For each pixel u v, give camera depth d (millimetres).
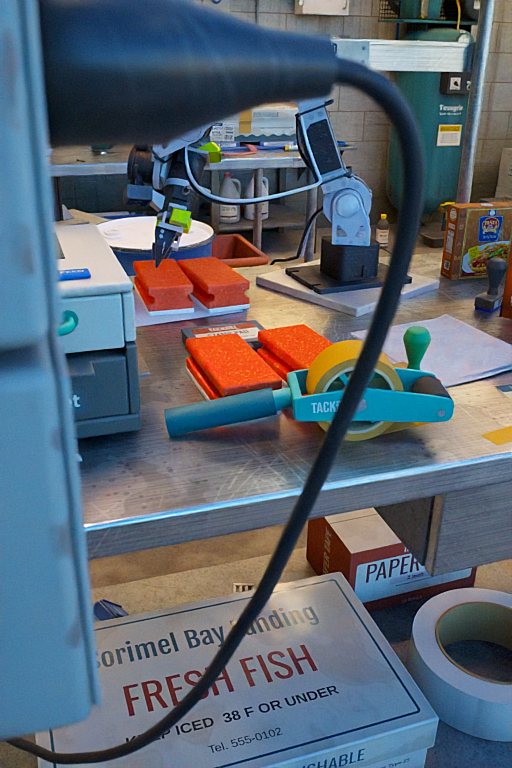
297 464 745
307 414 762
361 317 1140
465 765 1167
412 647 1306
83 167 2439
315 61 187
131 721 1062
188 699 382
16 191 150
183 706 386
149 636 1215
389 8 4955
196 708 1085
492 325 1119
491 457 767
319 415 764
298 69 186
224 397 789
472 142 1371
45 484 179
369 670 1158
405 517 896
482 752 1189
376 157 5372
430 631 1315
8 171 148
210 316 1131
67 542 190
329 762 1036
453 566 857
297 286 1227
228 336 934
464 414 851
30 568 188
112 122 172
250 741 1035
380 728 1058
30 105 148
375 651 1194
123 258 2195
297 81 188
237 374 830
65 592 195
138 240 2281
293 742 1035
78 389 744
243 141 2803
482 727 1201
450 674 1225
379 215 5573
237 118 2754
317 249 4912
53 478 180
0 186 148
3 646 195
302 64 186
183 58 168
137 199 1190
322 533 1523
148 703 1092
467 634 1412
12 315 160
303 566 1610
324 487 712
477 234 1302
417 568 1477
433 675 1232
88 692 214
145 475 721
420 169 217
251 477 722
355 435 788
